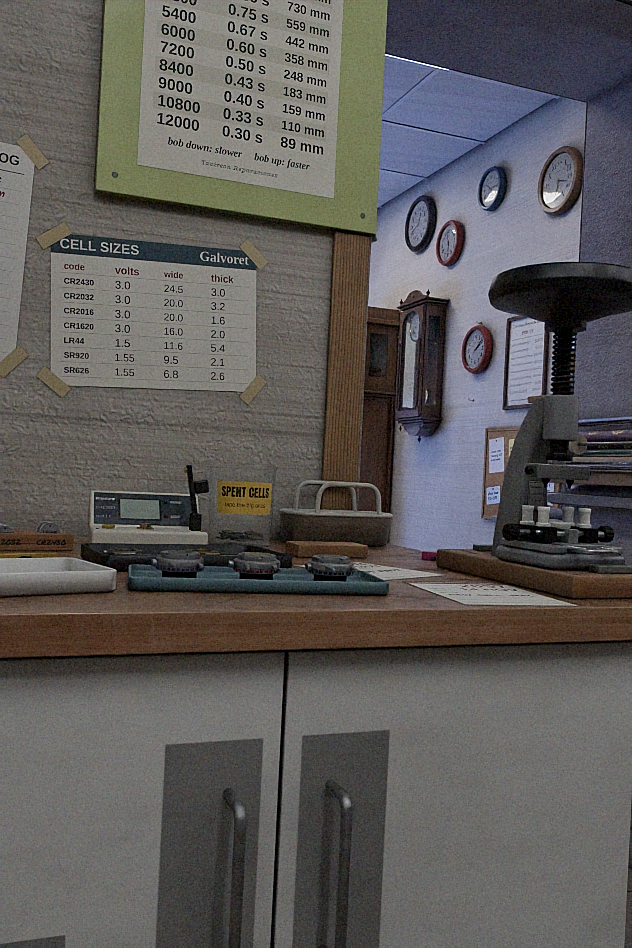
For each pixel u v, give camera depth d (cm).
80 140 121.0
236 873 61.5
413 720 70.6
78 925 61.4
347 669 68.5
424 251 515.5
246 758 65.6
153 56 122.6
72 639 59.5
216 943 65.0
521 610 72.4
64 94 120.1
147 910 63.1
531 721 74.7
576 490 236.3
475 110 417.8
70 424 121.1
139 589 71.0
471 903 72.9
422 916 71.2
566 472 88.8
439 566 102.2
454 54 229.4
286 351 132.3
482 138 451.6
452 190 487.6
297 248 132.6
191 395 127.2
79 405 121.5
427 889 71.3
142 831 62.9
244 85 127.4
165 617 61.7
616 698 77.9
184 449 126.9
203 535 103.5
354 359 135.3
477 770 72.9
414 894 70.9
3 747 59.4
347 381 134.9
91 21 121.2
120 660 62.1
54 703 60.6
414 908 70.9
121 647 60.7
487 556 95.2
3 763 59.4
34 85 118.7
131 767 62.5
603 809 77.6
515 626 72.2
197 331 127.2
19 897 59.9
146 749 62.9
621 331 235.9
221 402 128.8
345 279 134.5
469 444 458.1
